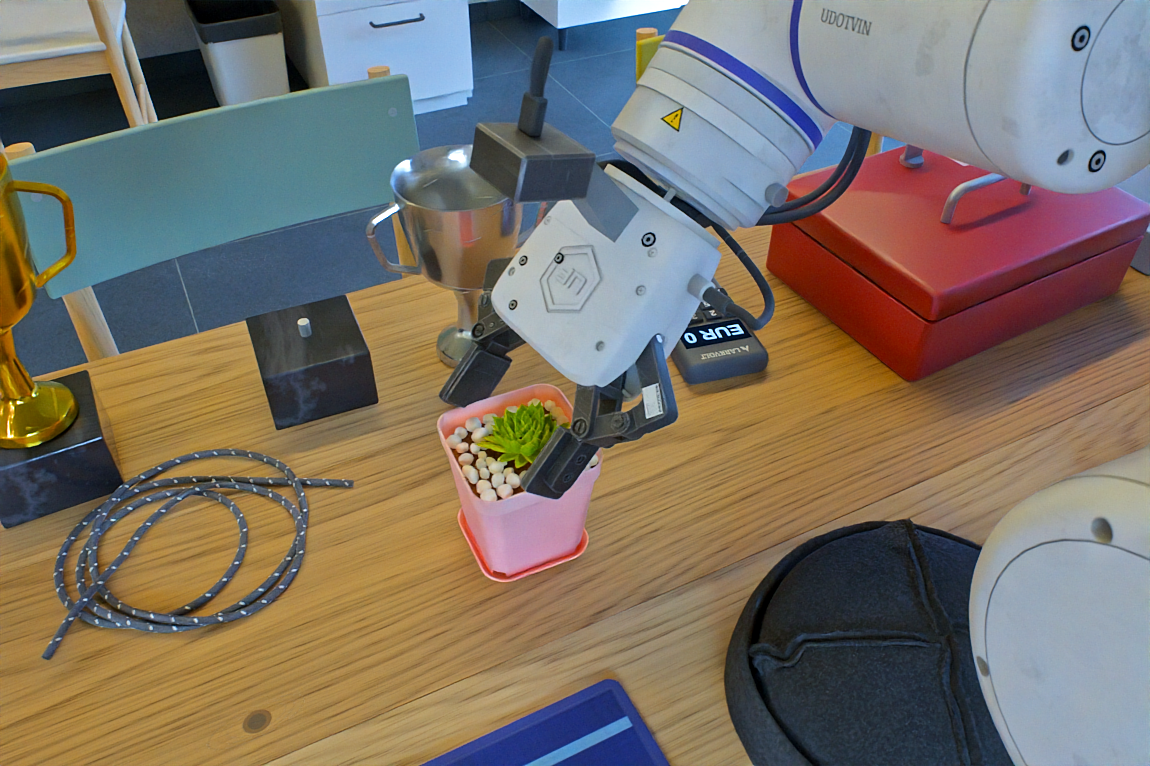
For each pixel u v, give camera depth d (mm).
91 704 499
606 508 608
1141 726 283
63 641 528
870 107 394
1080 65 311
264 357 642
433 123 2668
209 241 950
